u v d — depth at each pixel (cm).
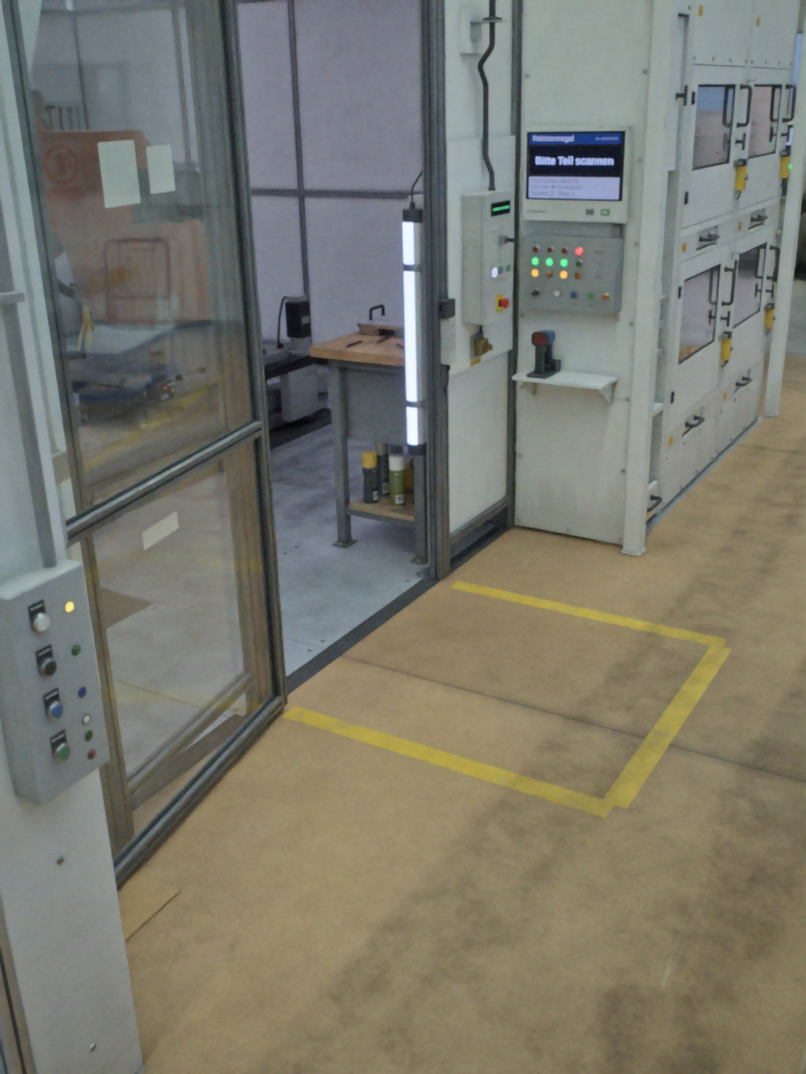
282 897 257.2
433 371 396.0
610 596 408.0
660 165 387.2
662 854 268.4
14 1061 182.7
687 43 413.4
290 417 615.9
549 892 256.5
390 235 714.9
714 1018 220.3
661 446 473.0
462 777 301.0
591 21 389.2
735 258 524.5
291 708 337.8
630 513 438.5
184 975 234.8
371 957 238.4
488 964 235.6
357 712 334.6
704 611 394.2
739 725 322.4
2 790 169.5
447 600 408.2
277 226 759.0
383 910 252.2
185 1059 214.0
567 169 405.2
